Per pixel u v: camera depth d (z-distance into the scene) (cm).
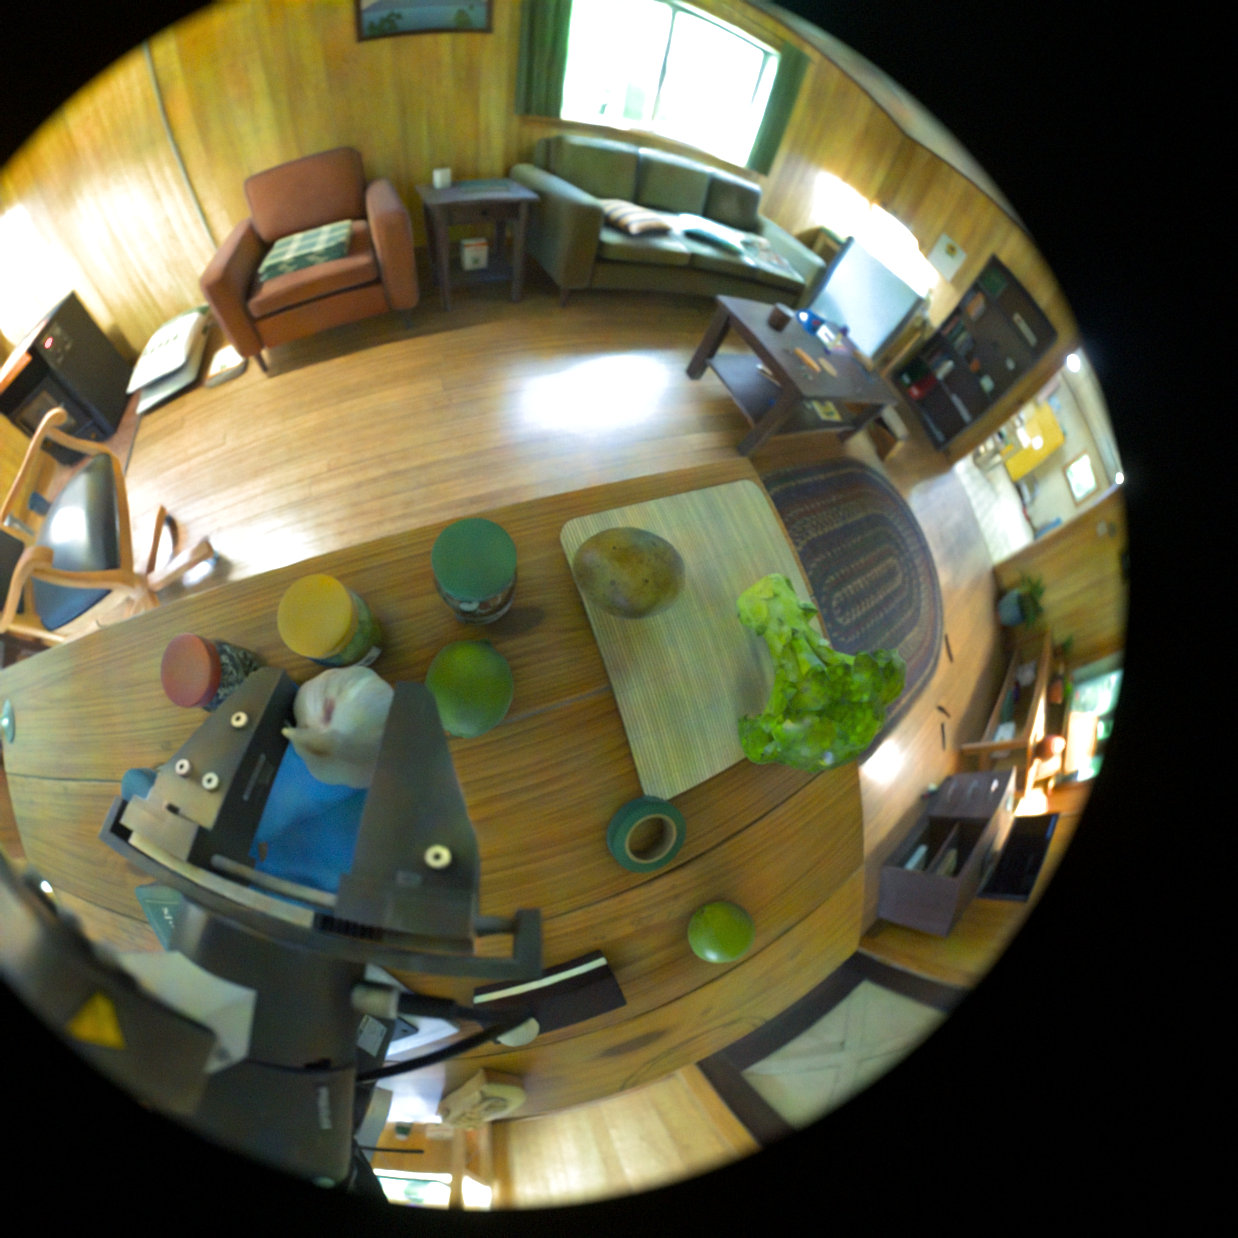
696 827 25.3
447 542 24.0
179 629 29.8
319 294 110.1
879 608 108.3
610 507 34.8
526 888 23.8
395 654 30.0
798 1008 42.5
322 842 23.4
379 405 131.1
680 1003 17.9
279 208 97.3
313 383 136.0
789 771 26.4
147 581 94.6
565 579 32.4
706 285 142.8
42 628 53.0
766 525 34.5
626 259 127.0
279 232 108.6
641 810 24.1
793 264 133.9
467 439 126.1
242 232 97.0
